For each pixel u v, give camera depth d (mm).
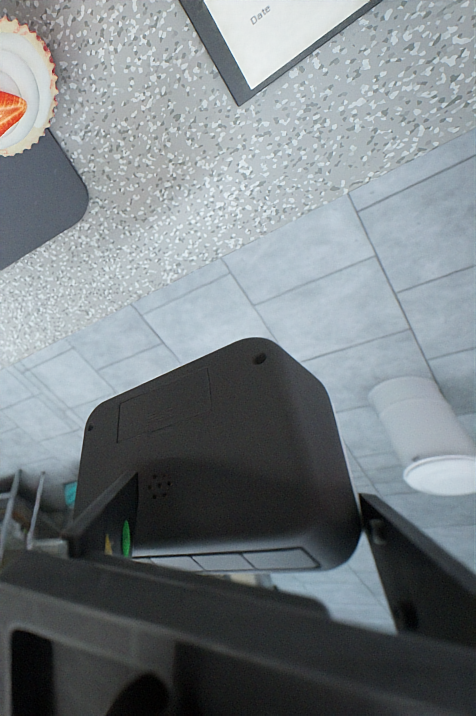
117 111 253
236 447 144
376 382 1386
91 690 83
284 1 196
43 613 76
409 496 1726
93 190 291
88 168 281
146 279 329
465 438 1164
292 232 1130
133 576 83
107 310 362
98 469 201
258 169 253
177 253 306
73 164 282
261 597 80
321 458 127
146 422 190
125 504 146
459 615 75
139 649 67
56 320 387
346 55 207
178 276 319
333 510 117
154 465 171
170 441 171
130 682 79
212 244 294
